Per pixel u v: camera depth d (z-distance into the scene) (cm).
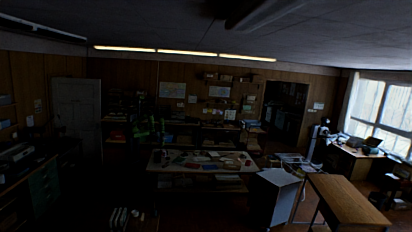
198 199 378.8
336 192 251.6
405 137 442.4
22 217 265.6
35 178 268.0
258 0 86.0
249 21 123.7
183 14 149.7
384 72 489.2
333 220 209.5
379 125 509.6
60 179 336.0
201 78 606.4
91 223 290.9
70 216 299.4
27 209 263.3
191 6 127.3
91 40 374.5
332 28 149.1
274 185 291.0
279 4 86.1
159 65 584.6
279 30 179.7
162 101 611.4
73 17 174.3
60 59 431.7
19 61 317.1
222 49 418.7
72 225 282.5
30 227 270.5
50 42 387.9
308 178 288.3
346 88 599.6
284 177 310.0
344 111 603.1
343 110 608.5
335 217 207.6
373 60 323.4
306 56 393.8
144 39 325.5
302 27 158.1
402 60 279.0
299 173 339.6
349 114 596.1
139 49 480.6
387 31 137.0
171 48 480.0
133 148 435.6
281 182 294.7
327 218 221.5
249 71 615.6
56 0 124.8
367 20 118.3
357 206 224.6
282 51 351.8
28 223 268.9
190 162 363.3
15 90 314.4
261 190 312.0
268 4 87.7
